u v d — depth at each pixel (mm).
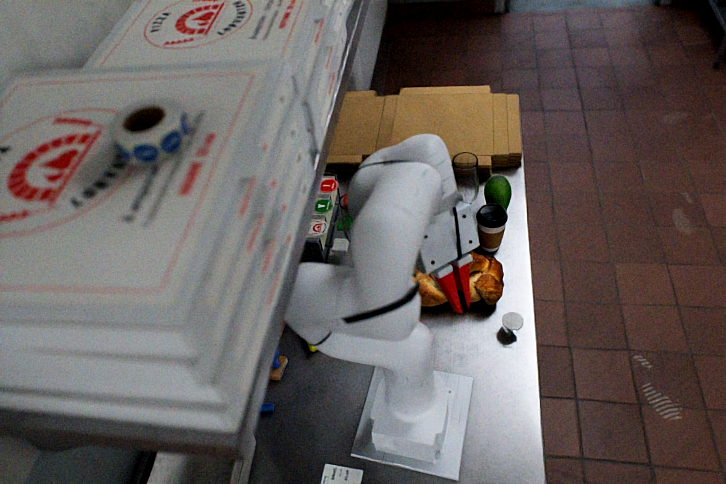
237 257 480
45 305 410
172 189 477
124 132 496
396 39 3672
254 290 513
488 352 1096
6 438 695
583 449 1826
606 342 2065
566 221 2469
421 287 1151
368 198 704
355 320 630
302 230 670
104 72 627
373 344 814
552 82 3151
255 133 515
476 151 1421
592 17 3546
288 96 604
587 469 1786
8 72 683
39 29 730
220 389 451
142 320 389
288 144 595
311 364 1129
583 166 2680
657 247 2316
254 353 529
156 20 789
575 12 3612
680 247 2300
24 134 563
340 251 1274
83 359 435
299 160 641
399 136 1500
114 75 619
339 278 645
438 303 1157
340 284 640
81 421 525
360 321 630
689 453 1778
